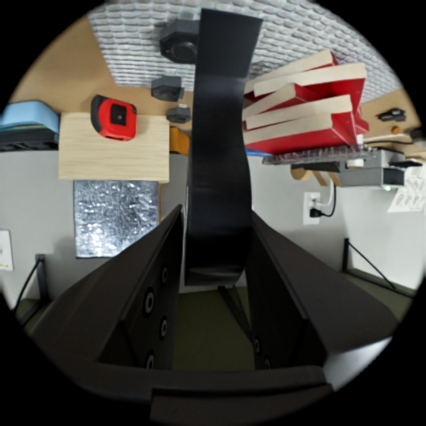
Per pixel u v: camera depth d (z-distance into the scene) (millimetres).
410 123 314
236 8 133
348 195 723
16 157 454
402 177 530
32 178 469
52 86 229
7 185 451
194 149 84
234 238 78
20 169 459
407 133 373
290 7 126
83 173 331
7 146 364
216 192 76
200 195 75
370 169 537
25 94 233
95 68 205
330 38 151
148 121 354
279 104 202
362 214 748
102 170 339
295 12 128
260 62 199
